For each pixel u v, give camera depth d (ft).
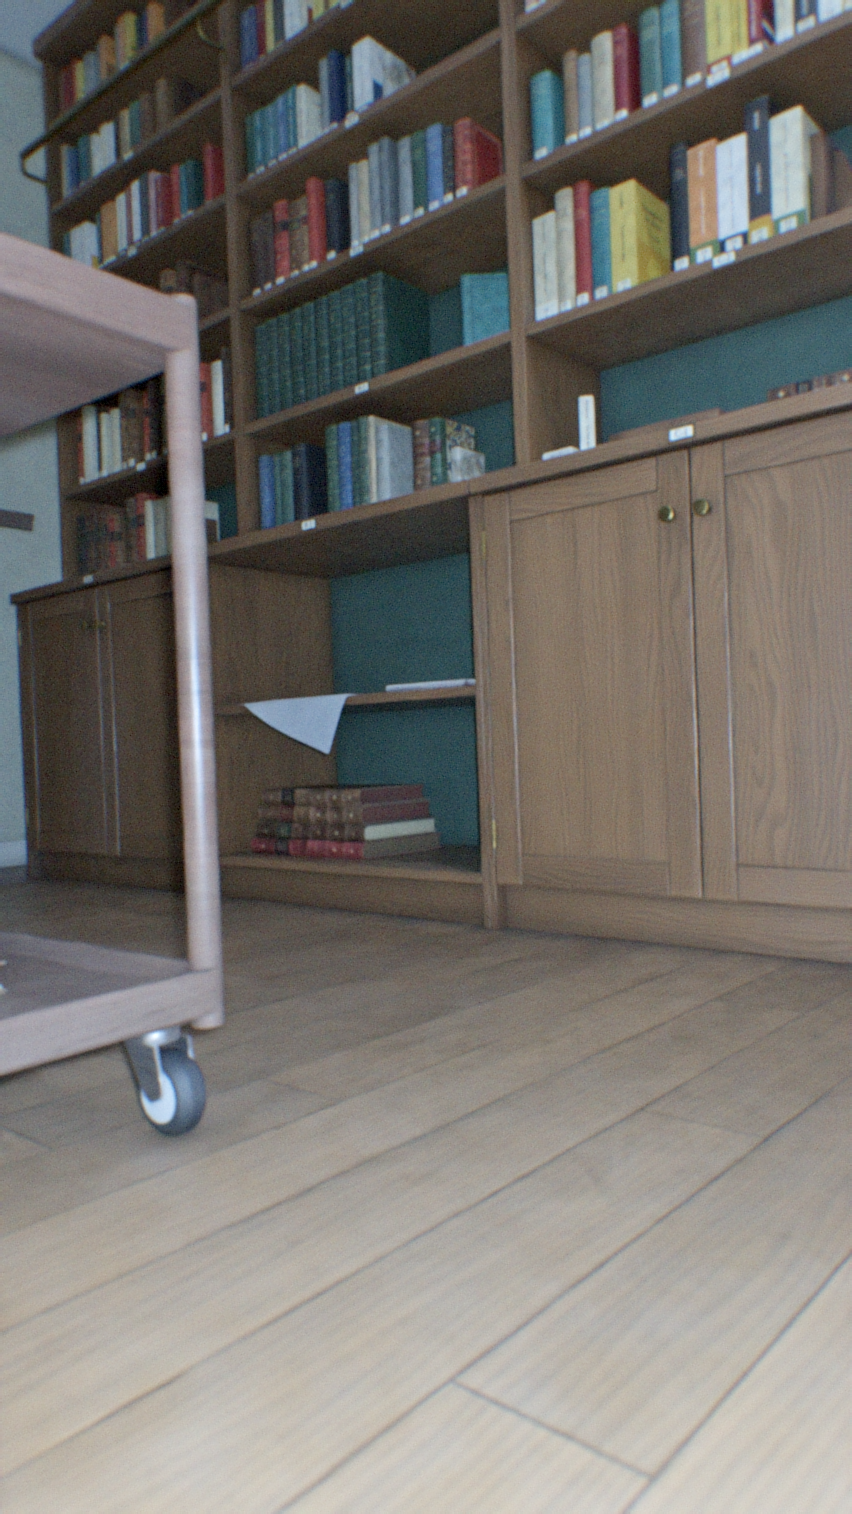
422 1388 1.786
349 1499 1.528
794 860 5.012
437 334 8.133
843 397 4.707
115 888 8.800
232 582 8.203
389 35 7.726
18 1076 3.640
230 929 6.533
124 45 9.374
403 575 8.455
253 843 8.079
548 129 6.489
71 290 2.680
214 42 8.184
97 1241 2.373
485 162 7.034
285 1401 1.764
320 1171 2.723
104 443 9.817
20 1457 1.646
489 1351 1.888
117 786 8.804
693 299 6.053
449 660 8.169
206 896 2.997
